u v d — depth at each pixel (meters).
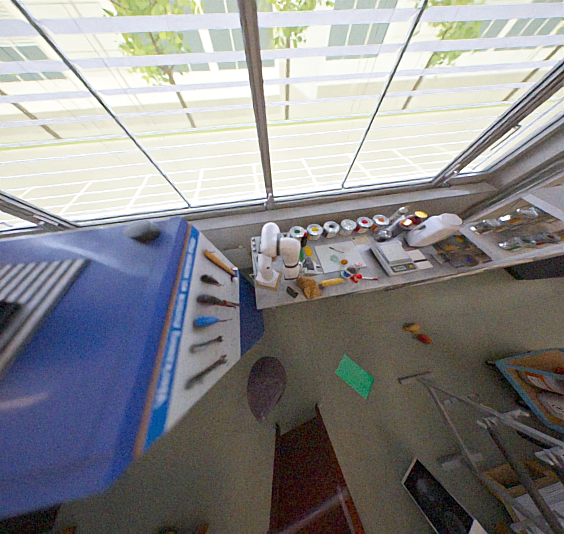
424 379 1.202
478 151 0.961
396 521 0.907
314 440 0.882
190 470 1.032
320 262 0.931
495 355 1.354
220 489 0.986
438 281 1.765
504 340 1.417
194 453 1.074
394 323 1.522
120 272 0.304
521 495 0.875
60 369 0.216
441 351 1.380
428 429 1.112
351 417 1.157
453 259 1.090
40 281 0.292
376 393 1.230
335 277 0.883
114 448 0.173
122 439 0.182
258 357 1.388
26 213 0.824
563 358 1.193
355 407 1.187
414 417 1.149
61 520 0.936
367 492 0.966
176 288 0.318
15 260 0.328
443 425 1.122
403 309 1.596
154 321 0.257
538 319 1.511
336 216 1.182
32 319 0.252
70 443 0.175
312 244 1.027
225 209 1.094
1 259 0.330
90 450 0.172
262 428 1.135
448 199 1.235
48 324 0.251
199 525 0.915
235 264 1.553
